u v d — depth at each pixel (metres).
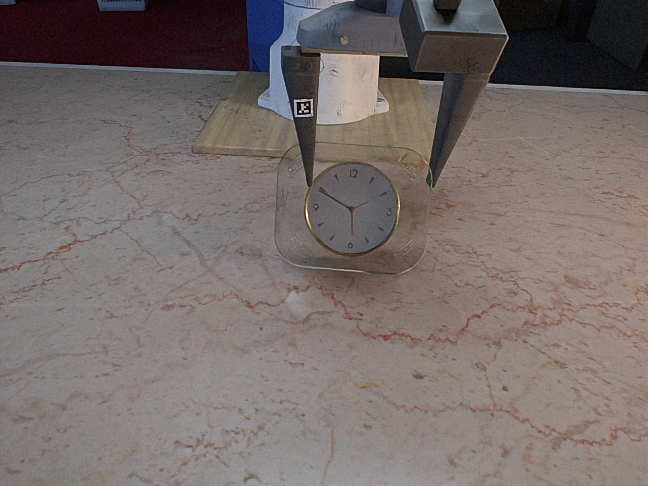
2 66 0.890
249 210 0.525
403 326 0.394
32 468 0.289
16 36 4.441
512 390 0.346
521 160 0.644
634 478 0.296
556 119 0.765
